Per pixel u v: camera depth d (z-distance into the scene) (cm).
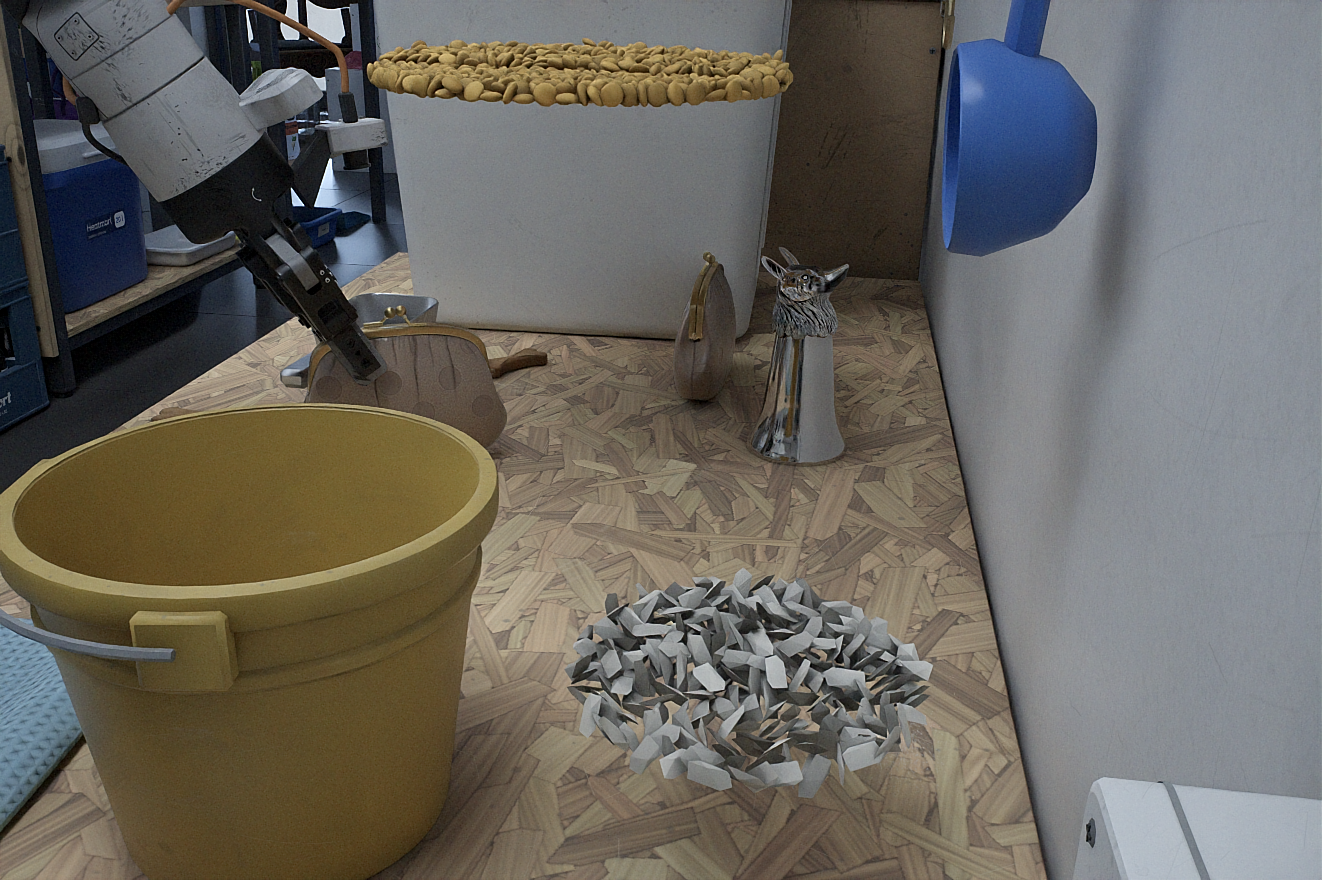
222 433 50.8
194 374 271.6
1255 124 30.4
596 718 40.9
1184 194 36.2
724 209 104.3
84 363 277.2
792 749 53.1
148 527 49.3
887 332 114.2
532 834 47.6
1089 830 22.1
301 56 564.7
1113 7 47.9
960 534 73.7
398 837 45.1
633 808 49.2
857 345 110.1
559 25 99.6
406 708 42.5
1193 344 34.2
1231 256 31.5
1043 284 59.0
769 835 47.8
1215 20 34.4
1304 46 27.6
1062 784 46.8
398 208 456.2
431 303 101.4
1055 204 41.7
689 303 91.9
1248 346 29.8
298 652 38.4
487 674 58.2
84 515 46.5
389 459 51.3
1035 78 40.9
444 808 48.9
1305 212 26.8
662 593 47.6
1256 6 31.0
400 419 50.7
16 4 66.0
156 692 38.6
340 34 726.6
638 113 101.8
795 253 137.2
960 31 112.5
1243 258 30.6
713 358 91.4
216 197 69.1
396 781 43.7
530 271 108.8
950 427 91.0
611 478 80.6
